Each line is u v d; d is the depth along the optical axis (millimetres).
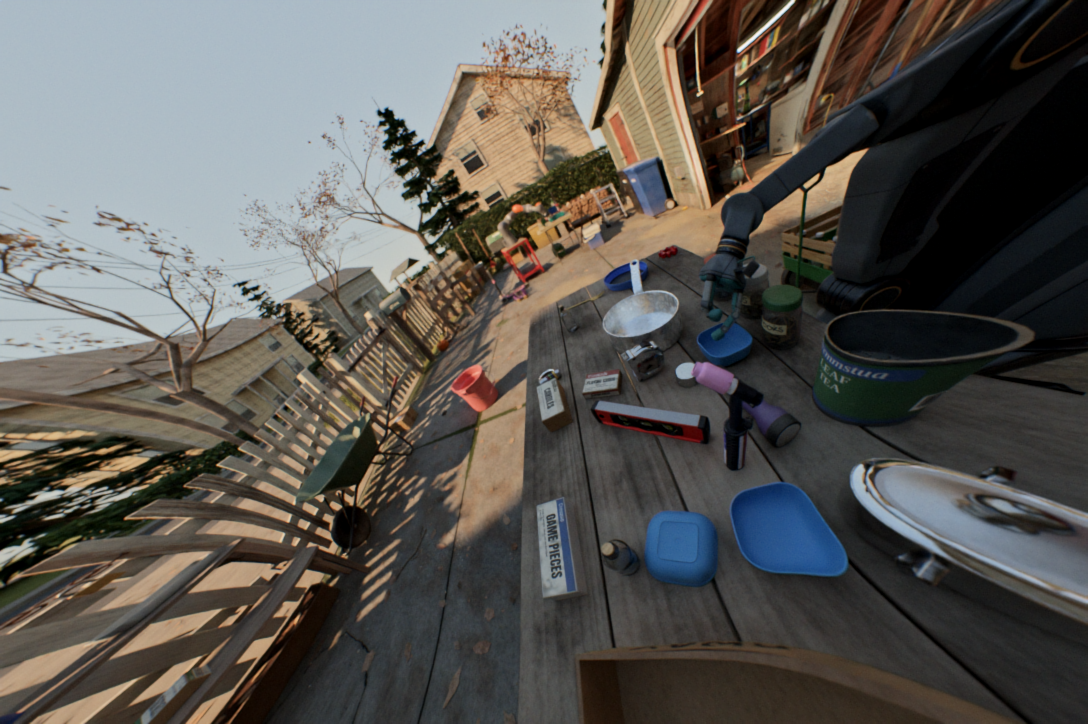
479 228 6814
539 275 4713
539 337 1000
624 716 214
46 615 1081
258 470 1528
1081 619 157
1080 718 176
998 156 438
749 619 222
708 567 252
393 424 2710
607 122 4741
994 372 488
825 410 318
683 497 363
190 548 1240
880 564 213
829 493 259
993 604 182
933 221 420
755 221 411
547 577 329
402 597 1210
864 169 401
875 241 434
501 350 3055
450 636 959
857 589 209
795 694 190
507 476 1597
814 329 430
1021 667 183
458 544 1359
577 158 5884
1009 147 432
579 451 526
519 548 1192
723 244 448
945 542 172
